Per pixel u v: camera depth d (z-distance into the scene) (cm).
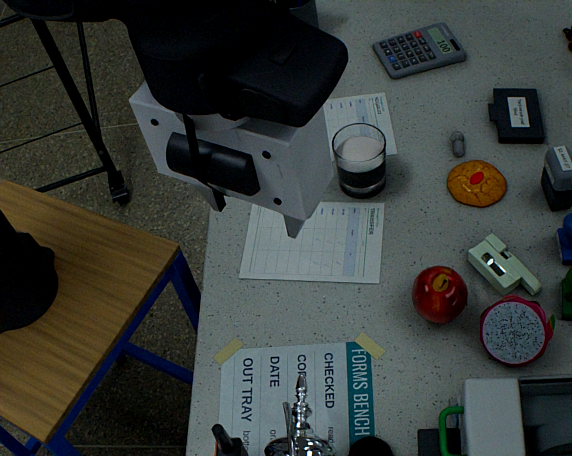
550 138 112.6
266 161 49.8
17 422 114.1
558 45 122.0
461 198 110.2
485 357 98.0
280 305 110.2
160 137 54.7
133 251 124.7
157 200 225.6
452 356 99.3
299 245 114.3
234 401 104.5
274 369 105.3
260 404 103.2
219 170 51.3
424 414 96.5
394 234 111.2
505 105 116.0
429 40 127.4
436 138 118.2
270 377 104.9
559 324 97.3
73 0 40.7
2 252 111.3
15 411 115.2
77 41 277.0
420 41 127.5
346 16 138.2
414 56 126.5
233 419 103.2
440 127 119.1
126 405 194.0
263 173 51.2
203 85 43.6
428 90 123.7
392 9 136.3
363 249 111.1
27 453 177.9
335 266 110.9
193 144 50.4
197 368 108.5
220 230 119.7
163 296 207.7
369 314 105.7
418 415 96.6
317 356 104.6
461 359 98.8
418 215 111.8
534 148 112.4
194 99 45.2
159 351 199.4
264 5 42.7
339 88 128.9
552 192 103.0
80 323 120.2
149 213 223.8
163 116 52.0
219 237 119.1
